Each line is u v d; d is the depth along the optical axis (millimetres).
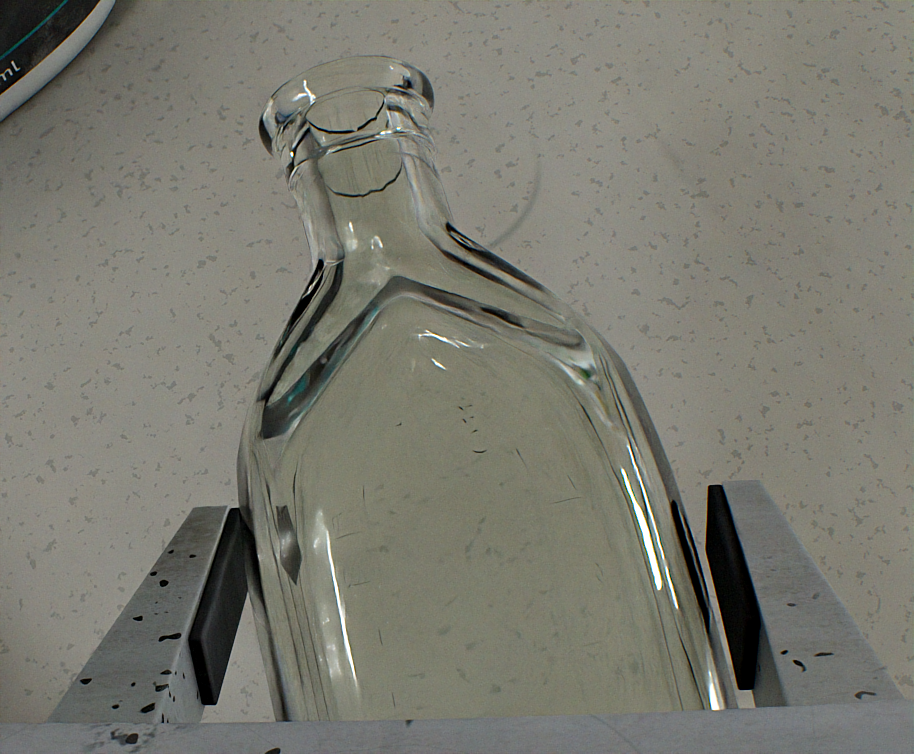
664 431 258
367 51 298
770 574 151
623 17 288
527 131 284
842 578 242
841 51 275
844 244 262
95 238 296
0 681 270
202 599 169
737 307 262
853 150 267
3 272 298
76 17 298
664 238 270
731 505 166
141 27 312
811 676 133
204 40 307
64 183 302
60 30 296
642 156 277
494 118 286
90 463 280
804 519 247
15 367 290
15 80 298
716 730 97
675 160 275
